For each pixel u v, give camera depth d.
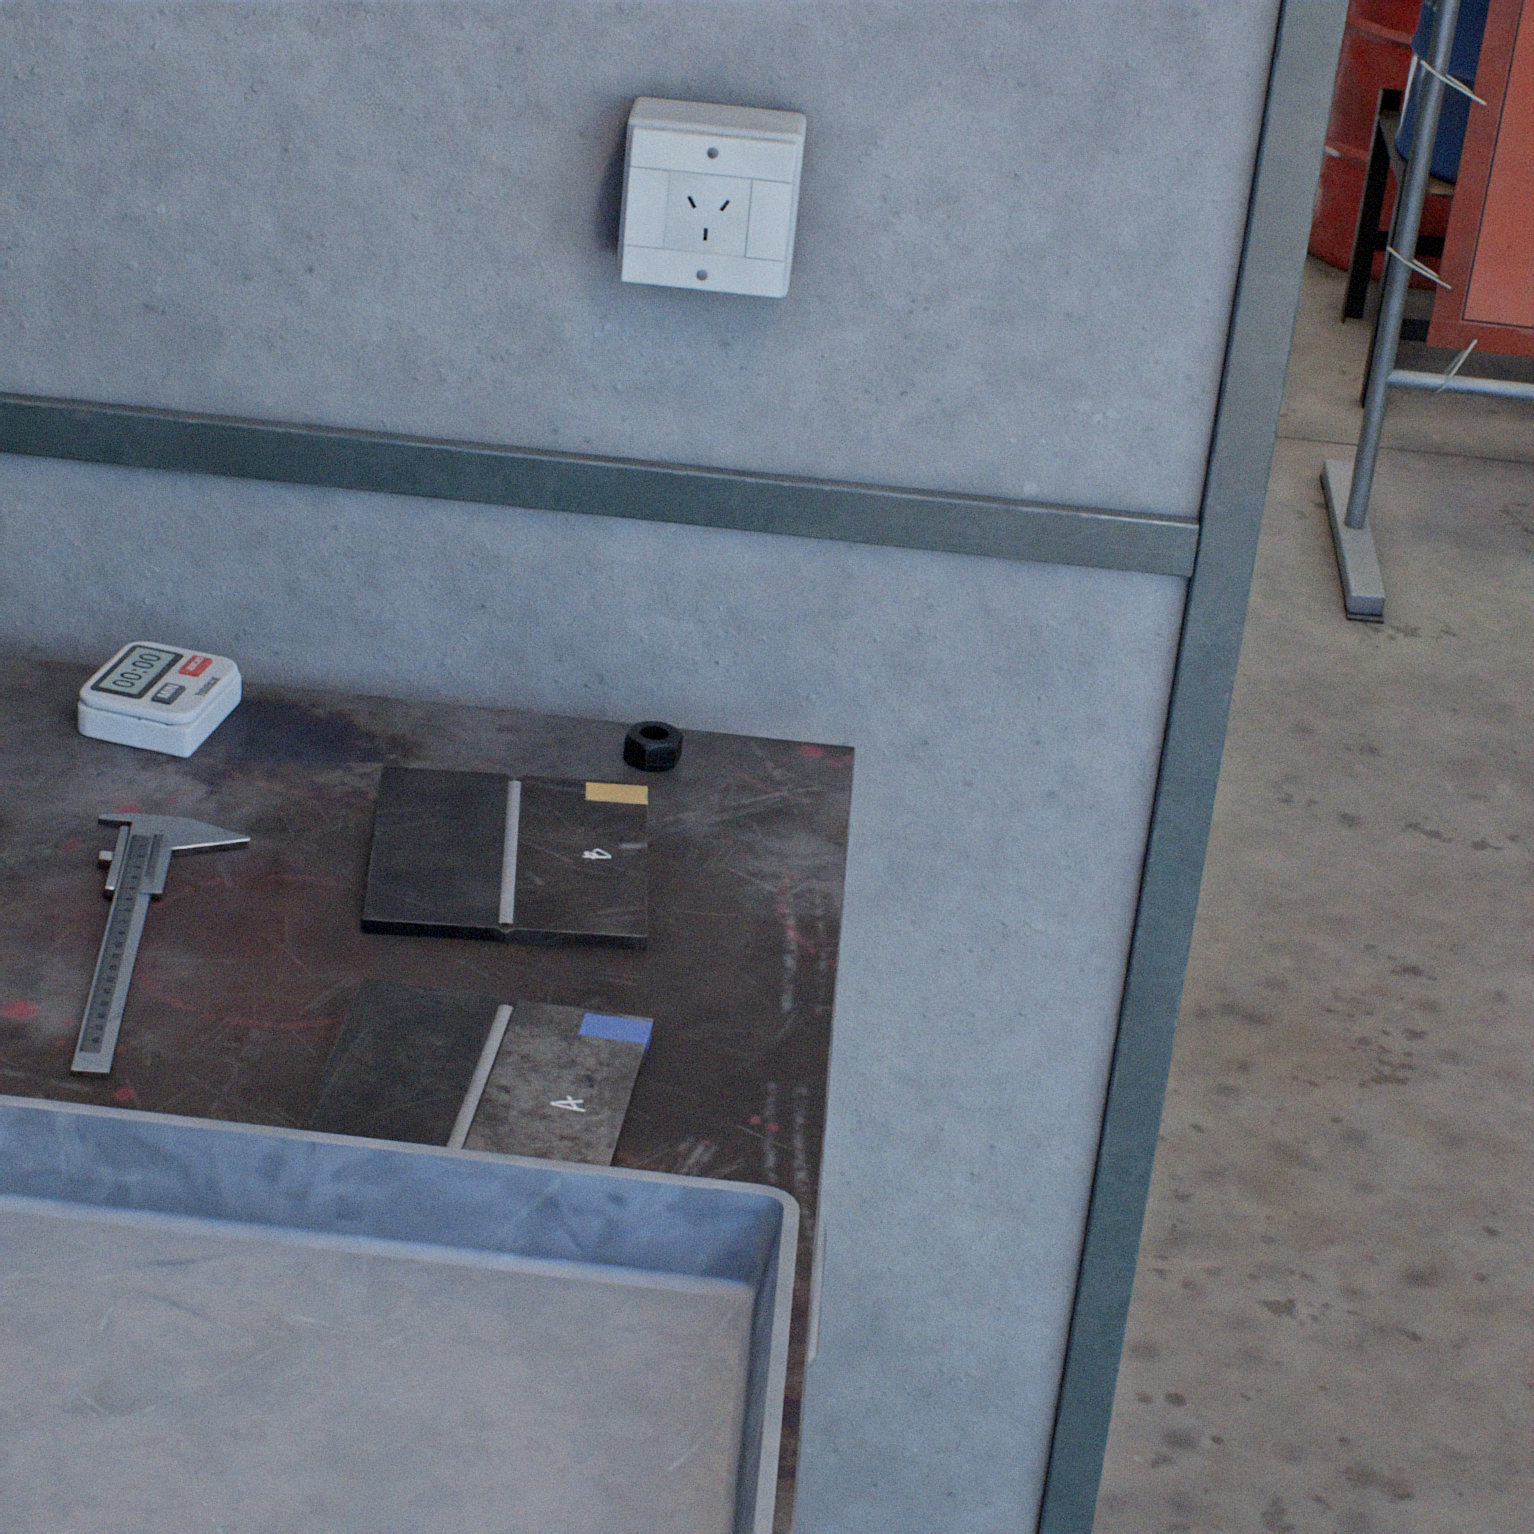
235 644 1.959
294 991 1.659
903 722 1.957
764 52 1.796
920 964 2.023
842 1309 2.131
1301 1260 3.122
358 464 1.896
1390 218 5.260
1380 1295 3.087
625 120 1.815
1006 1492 2.184
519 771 1.862
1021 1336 2.132
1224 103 1.794
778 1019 1.674
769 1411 1.349
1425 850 3.790
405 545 1.927
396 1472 1.365
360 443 1.891
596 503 1.898
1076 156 1.810
